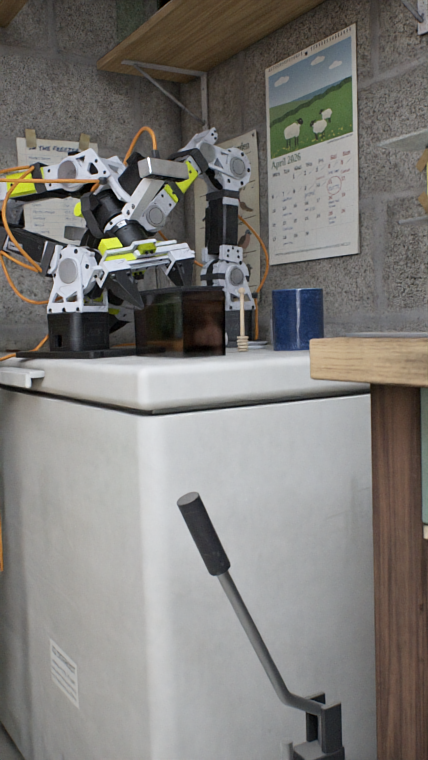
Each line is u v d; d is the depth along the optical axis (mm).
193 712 990
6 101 1799
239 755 1032
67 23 1869
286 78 1636
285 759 940
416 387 747
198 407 997
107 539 1066
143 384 935
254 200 1772
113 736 1097
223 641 1010
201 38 1685
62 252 1283
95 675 1143
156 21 1588
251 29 1643
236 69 1804
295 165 1630
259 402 1049
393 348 703
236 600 888
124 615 1032
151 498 955
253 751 1044
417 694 774
